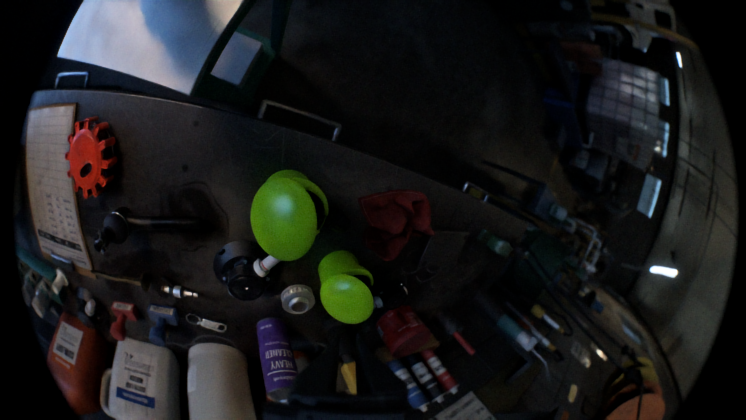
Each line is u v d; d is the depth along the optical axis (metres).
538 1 0.736
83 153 0.083
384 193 0.361
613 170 6.008
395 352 0.471
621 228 6.827
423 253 0.457
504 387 0.689
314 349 0.482
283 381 0.257
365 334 0.548
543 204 1.409
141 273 0.208
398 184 0.370
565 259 1.295
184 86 0.156
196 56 0.146
